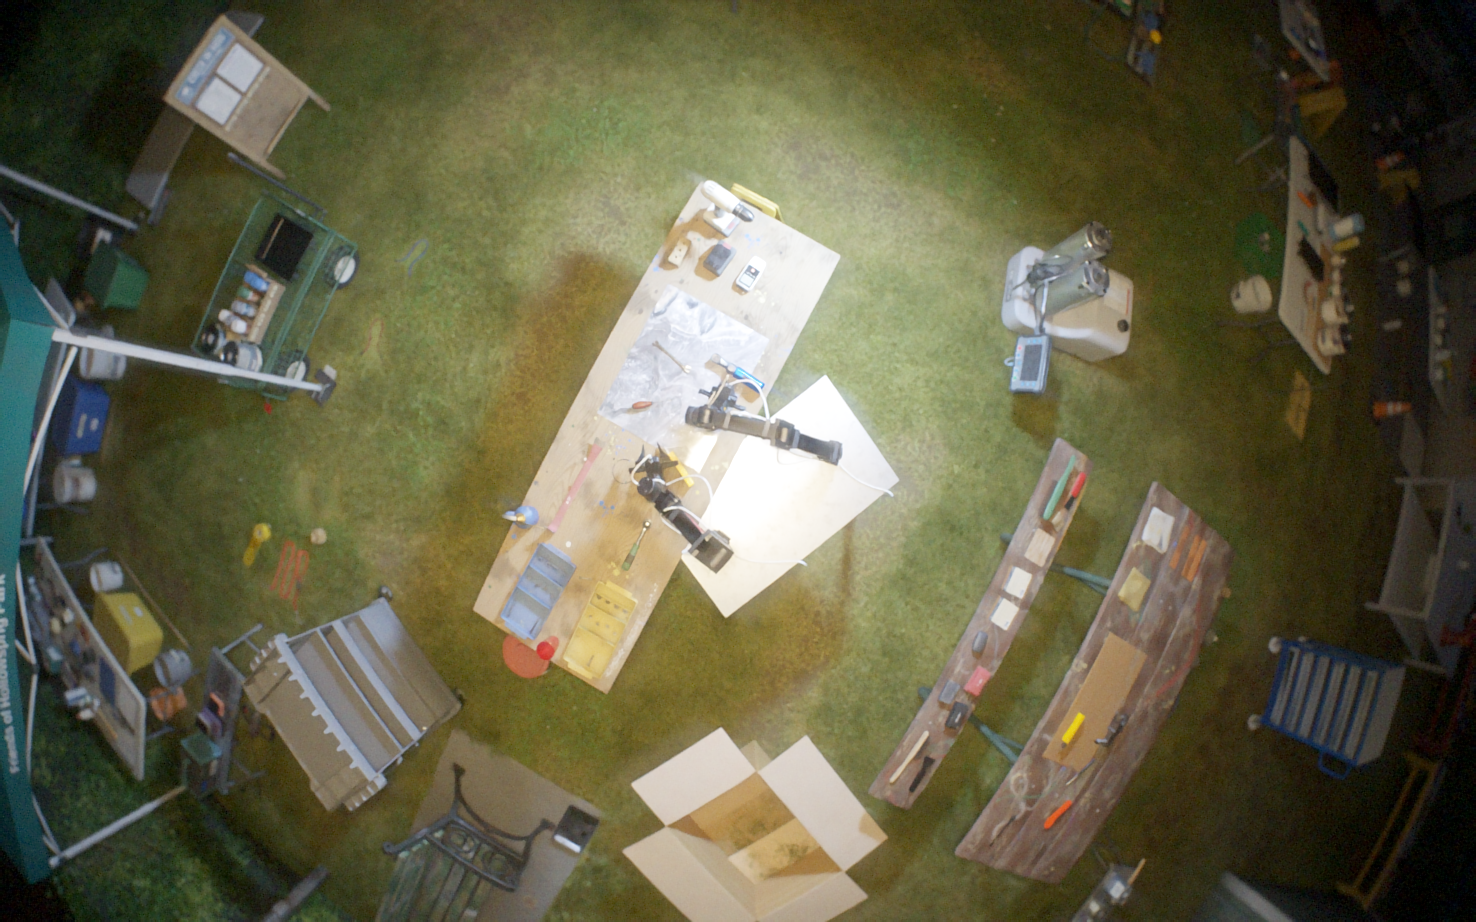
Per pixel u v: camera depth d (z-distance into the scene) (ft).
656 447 6.738
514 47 9.412
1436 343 6.815
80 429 8.376
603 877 8.898
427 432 9.243
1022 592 7.689
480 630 9.031
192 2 8.186
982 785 8.922
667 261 6.804
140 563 9.113
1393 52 9.624
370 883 8.650
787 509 6.827
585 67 9.435
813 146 9.375
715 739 8.067
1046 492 7.733
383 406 9.101
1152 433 9.184
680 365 6.749
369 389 9.186
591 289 9.300
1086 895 8.844
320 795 5.761
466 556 9.175
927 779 7.613
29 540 8.070
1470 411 7.070
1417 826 6.374
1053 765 6.608
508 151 9.317
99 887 4.082
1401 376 9.216
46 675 6.658
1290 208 7.002
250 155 8.295
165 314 9.214
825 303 9.297
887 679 8.976
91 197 8.331
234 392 9.264
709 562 5.495
